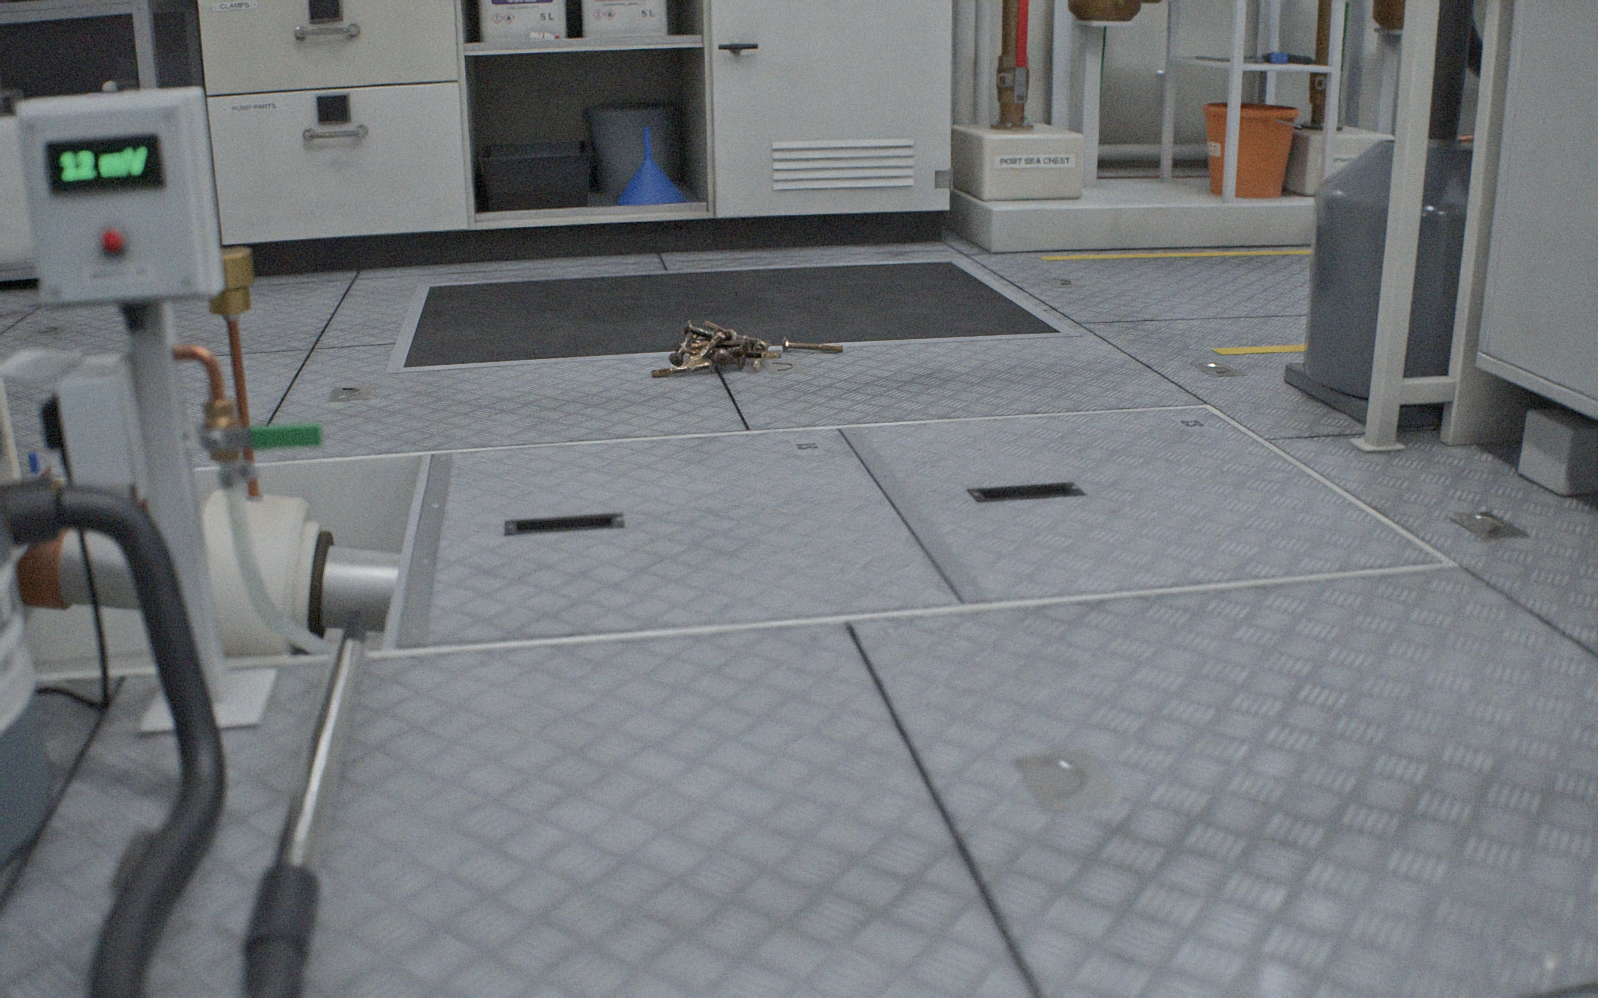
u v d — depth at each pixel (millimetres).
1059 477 1729
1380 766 1075
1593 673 1209
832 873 964
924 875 959
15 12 2840
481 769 1098
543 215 3141
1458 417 1819
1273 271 2986
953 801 1047
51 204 978
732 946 889
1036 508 1629
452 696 1213
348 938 895
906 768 1093
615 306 2682
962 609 1370
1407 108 1667
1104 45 3408
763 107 3085
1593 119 1482
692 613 1370
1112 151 3773
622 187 3453
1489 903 903
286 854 922
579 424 1964
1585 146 1500
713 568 1474
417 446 1882
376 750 1125
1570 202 1536
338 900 934
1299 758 1091
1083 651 1279
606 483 1730
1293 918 899
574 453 1842
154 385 1084
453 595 1416
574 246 3189
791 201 3165
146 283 1009
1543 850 957
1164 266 3030
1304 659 1253
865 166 3165
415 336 2485
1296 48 3836
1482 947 859
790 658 1276
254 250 3072
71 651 1857
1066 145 3217
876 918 915
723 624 1348
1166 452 1817
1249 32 3800
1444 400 1809
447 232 3132
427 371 2256
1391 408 1795
